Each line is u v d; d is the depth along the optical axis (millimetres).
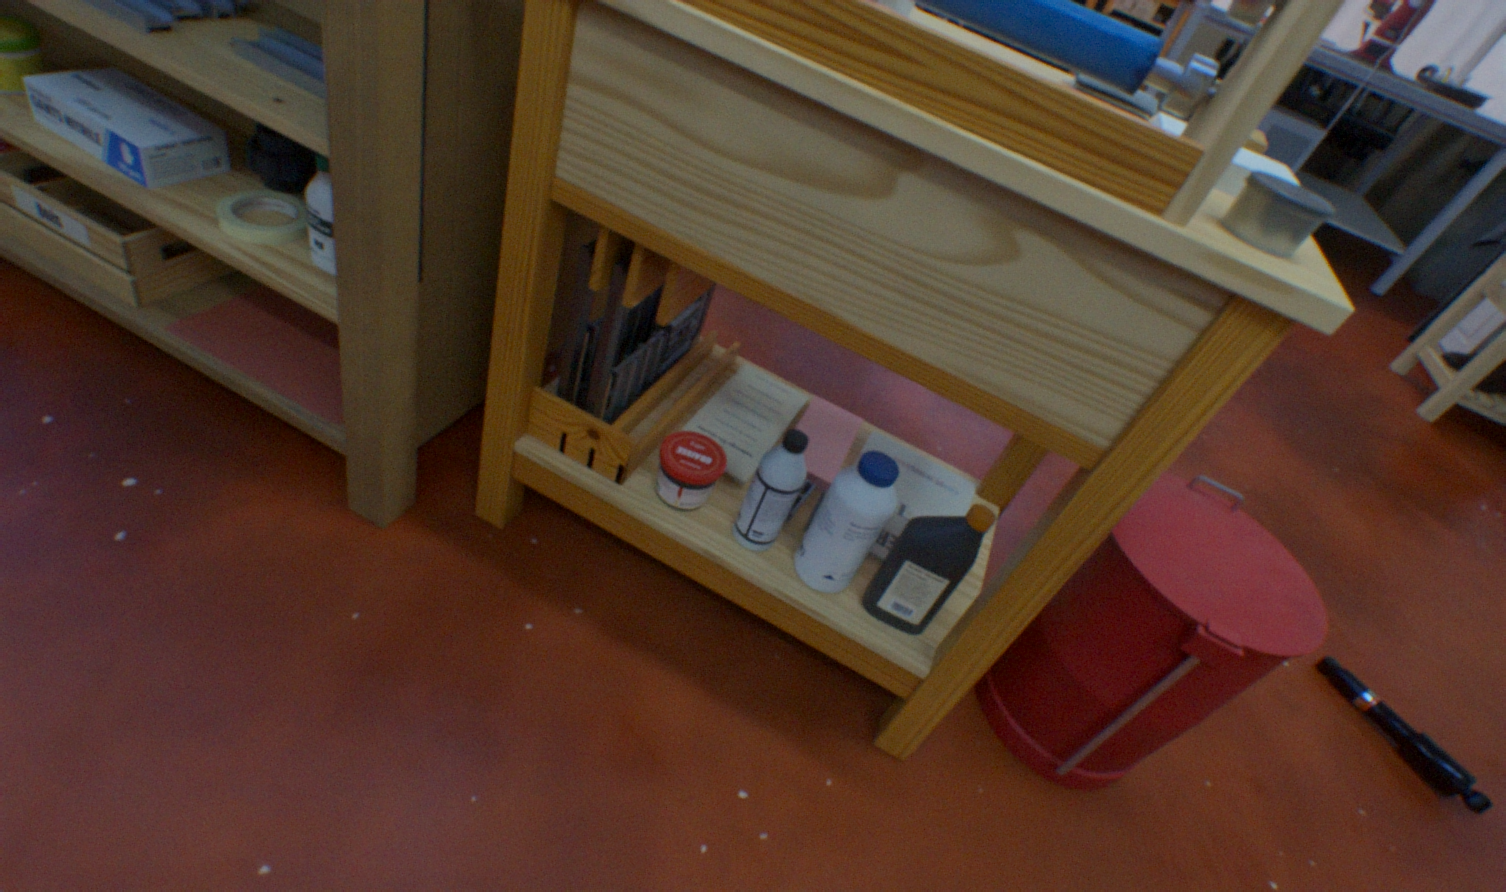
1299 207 644
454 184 981
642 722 1099
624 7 731
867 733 1195
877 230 777
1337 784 1407
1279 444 2393
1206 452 2211
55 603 983
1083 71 729
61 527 1058
